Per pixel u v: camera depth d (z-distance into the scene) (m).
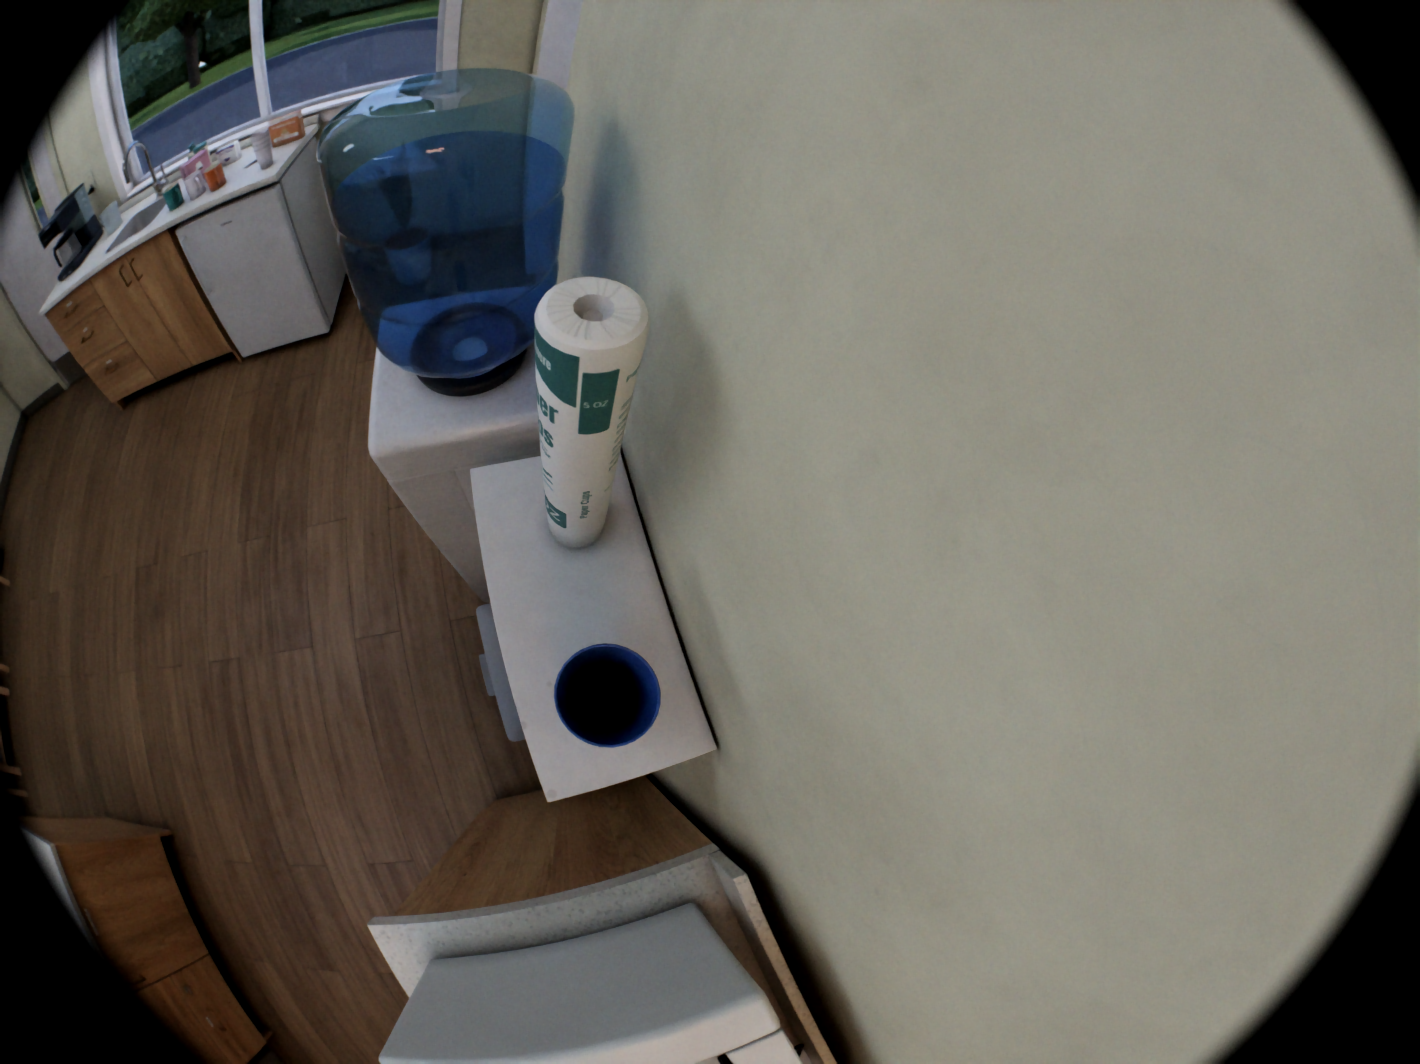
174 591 0.865
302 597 1.109
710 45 0.200
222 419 1.196
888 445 0.171
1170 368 0.068
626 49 0.325
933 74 0.096
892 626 0.185
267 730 0.867
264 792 0.761
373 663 1.122
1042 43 0.059
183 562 0.925
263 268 1.035
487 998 0.219
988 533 0.133
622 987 0.253
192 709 0.740
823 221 0.171
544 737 0.406
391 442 0.508
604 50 0.389
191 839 0.486
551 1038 0.168
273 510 1.175
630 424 0.525
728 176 0.227
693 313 0.310
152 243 0.558
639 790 0.902
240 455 1.185
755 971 0.390
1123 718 0.086
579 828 0.693
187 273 0.786
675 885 0.438
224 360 1.281
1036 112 0.074
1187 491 0.070
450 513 0.719
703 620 0.417
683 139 0.265
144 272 0.606
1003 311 0.111
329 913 0.648
